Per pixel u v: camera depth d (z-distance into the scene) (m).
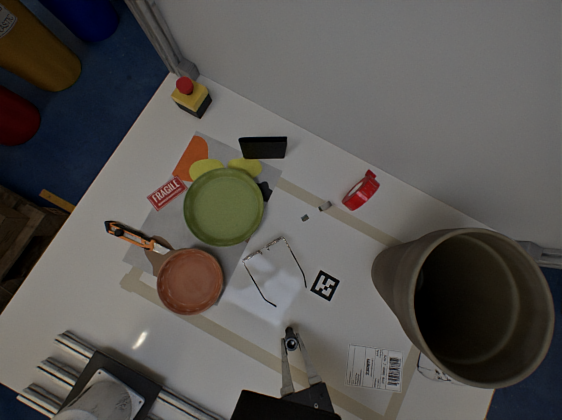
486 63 0.232
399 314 0.327
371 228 0.526
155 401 0.451
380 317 0.499
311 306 0.494
